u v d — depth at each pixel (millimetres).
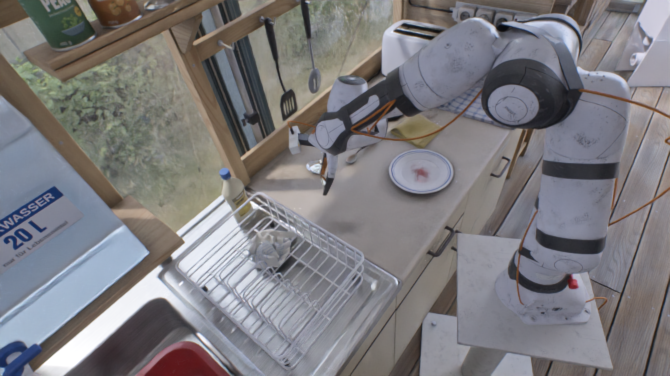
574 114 530
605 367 828
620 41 3033
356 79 866
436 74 607
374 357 1114
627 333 1550
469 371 1426
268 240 1027
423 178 1138
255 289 962
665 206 1938
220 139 1037
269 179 1228
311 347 843
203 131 3659
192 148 3600
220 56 1046
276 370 819
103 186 829
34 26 4462
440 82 612
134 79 2893
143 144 3220
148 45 3033
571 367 1492
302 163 1261
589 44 3064
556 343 873
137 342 995
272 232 1018
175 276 1020
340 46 4642
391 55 1451
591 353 850
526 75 484
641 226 1877
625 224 1896
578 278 898
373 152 1254
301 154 1293
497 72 513
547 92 485
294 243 1045
